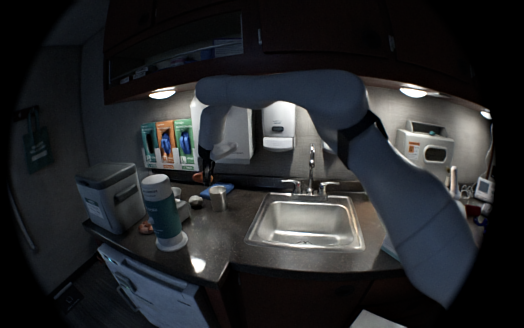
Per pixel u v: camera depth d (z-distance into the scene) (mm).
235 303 651
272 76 306
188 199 918
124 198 624
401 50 384
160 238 563
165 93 759
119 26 596
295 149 924
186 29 660
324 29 441
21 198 692
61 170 1147
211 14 523
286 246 579
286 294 542
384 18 375
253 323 671
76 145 1308
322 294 505
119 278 622
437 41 311
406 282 411
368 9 369
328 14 418
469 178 630
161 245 576
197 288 533
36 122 820
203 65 594
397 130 735
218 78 401
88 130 1343
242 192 971
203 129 519
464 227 91
